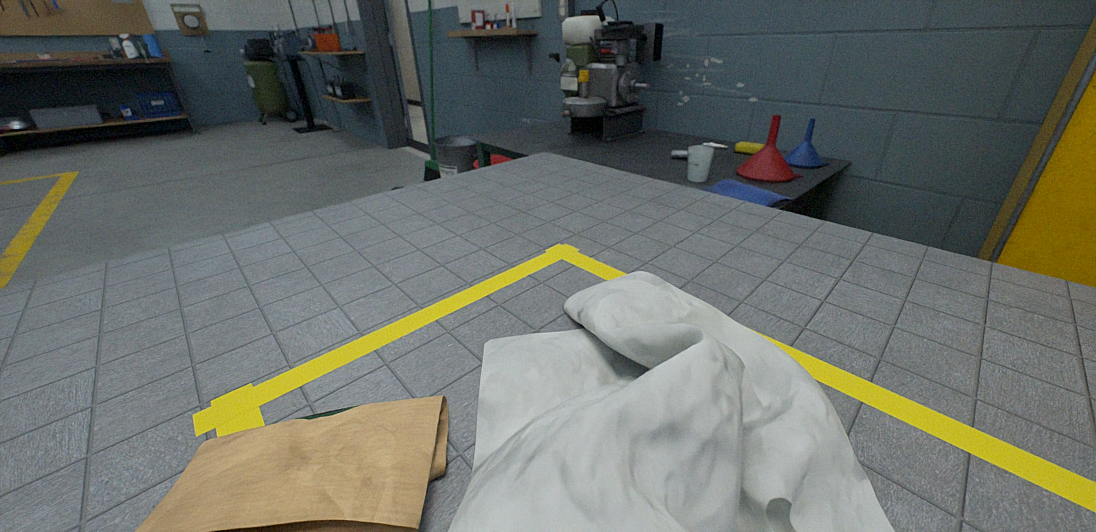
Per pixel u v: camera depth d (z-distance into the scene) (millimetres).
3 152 4433
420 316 429
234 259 552
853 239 576
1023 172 837
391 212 697
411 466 251
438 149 2435
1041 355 363
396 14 6662
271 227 648
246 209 2761
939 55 1035
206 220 2597
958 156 1066
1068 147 609
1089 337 383
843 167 1185
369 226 645
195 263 544
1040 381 336
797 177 1101
